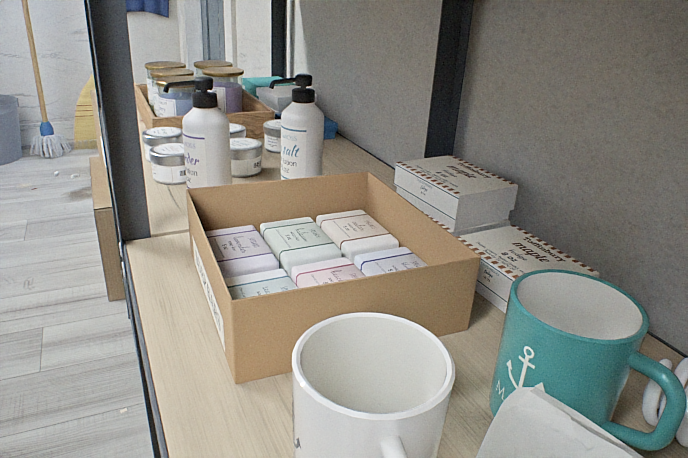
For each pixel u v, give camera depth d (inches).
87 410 42.26
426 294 16.96
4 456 37.67
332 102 43.25
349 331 12.38
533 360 12.75
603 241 21.13
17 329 51.12
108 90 20.58
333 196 24.12
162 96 36.96
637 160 19.25
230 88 40.78
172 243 23.25
